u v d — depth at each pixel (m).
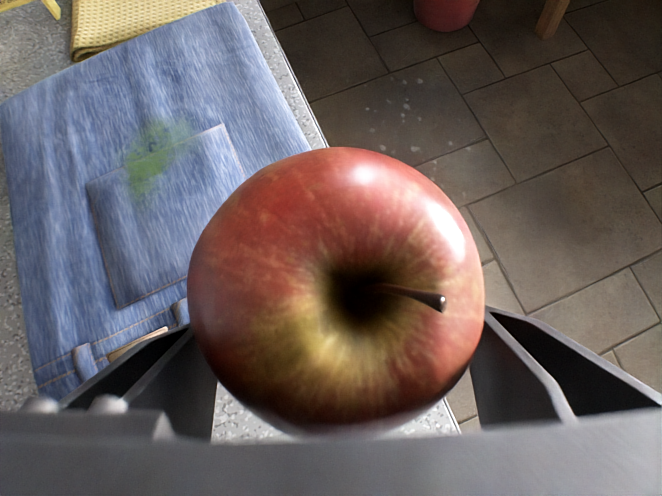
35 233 0.296
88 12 0.399
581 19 1.480
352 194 0.073
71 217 0.296
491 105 1.382
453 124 1.369
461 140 1.347
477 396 0.098
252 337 0.070
